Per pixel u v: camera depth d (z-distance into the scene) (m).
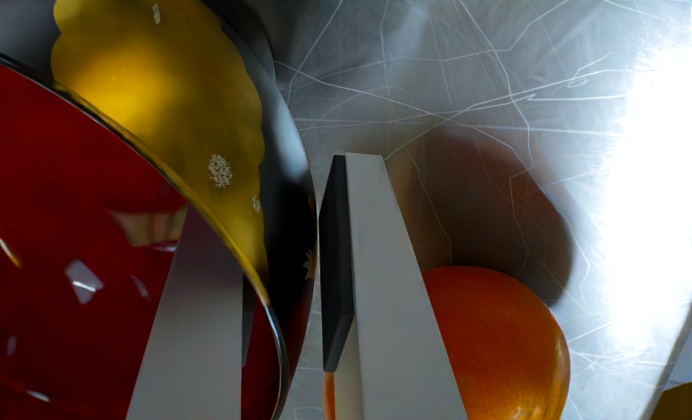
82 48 0.125
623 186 0.200
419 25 0.186
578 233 0.213
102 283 0.219
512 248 0.222
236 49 0.152
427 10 0.183
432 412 0.128
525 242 0.219
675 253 0.209
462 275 0.207
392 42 0.190
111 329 0.216
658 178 0.196
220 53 0.146
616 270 0.218
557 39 0.179
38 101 0.197
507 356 0.194
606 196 0.203
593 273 0.220
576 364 0.245
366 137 0.210
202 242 0.140
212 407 0.122
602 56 0.179
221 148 0.135
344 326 0.140
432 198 0.217
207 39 0.145
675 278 0.214
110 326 0.217
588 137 0.193
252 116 0.145
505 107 0.194
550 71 0.185
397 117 0.204
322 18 0.191
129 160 0.202
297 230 0.151
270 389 0.173
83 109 0.121
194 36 0.143
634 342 0.233
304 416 0.298
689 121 0.183
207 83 0.138
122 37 0.131
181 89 0.133
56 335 0.216
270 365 0.177
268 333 0.187
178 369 0.125
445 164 0.209
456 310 0.197
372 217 0.150
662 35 0.172
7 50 0.119
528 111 0.193
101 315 0.218
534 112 0.193
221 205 0.131
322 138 0.214
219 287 0.136
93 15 0.131
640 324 0.228
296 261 0.150
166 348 0.127
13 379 0.208
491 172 0.207
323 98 0.205
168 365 0.125
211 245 0.140
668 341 0.230
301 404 0.293
